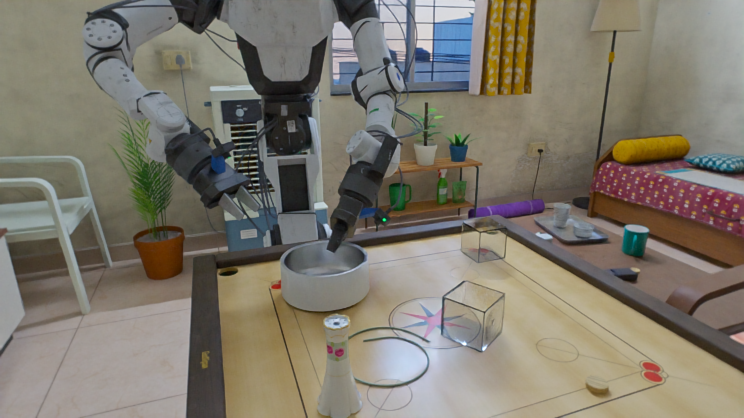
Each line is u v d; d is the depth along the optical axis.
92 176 2.512
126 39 1.042
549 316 0.848
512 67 3.106
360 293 0.892
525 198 3.573
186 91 2.556
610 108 3.629
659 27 3.519
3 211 2.214
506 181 3.478
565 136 3.553
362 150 1.049
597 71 3.486
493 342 0.772
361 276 0.887
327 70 2.790
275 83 1.254
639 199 2.903
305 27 1.198
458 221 1.286
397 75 1.222
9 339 1.905
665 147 3.094
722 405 0.630
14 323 1.853
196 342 0.747
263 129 1.341
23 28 2.233
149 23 1.086
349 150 1.062
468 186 3.373
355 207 1.001
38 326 2.025
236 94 2.278
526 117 3.380
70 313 2.127
